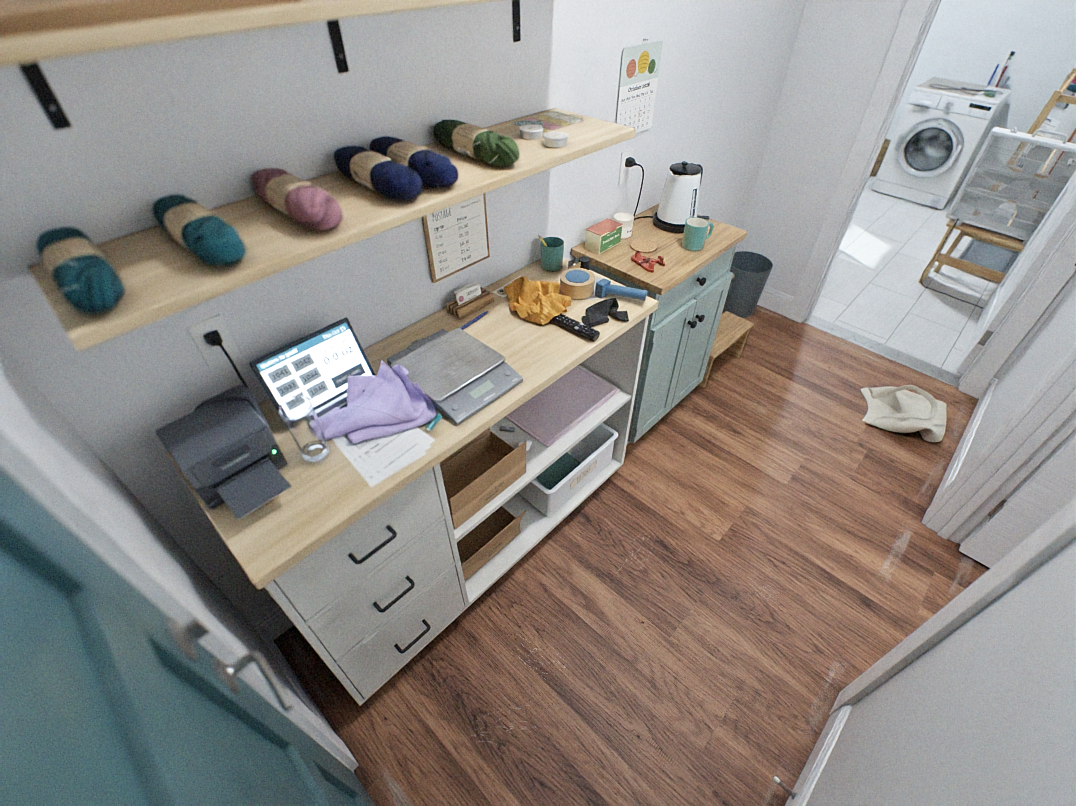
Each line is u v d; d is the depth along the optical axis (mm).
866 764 1105
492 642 1734
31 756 288
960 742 800
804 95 2500
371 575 1229
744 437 2420
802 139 2606
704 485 2216
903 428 2392
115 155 850
